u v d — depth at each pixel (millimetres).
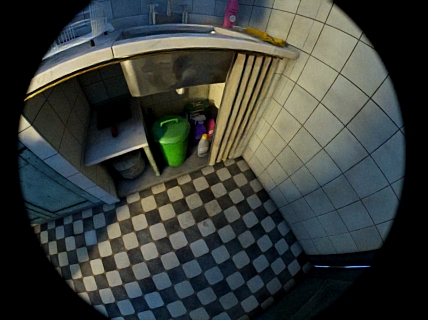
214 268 661
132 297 473
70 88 448
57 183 414
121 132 638
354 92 315
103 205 765
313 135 542
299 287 543
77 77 519
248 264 689
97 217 707
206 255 705
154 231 744
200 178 1006
